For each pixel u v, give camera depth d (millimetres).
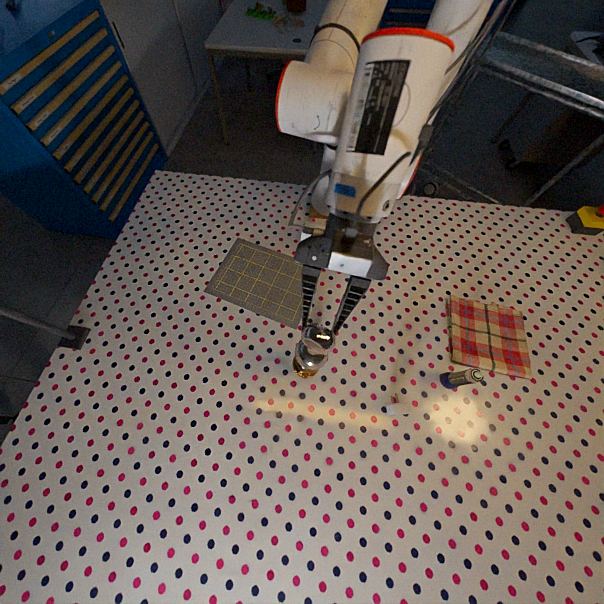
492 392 577
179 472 514
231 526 475
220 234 793
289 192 875
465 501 489
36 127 1209
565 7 3834
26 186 1499
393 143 218
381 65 195
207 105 2694
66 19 1270
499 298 684
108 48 1538
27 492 501
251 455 526
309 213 812
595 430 541
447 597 430
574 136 1837
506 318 649
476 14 397
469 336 628
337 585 438
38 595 436
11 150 1266
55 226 1853
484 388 581
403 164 233
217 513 484
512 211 826
